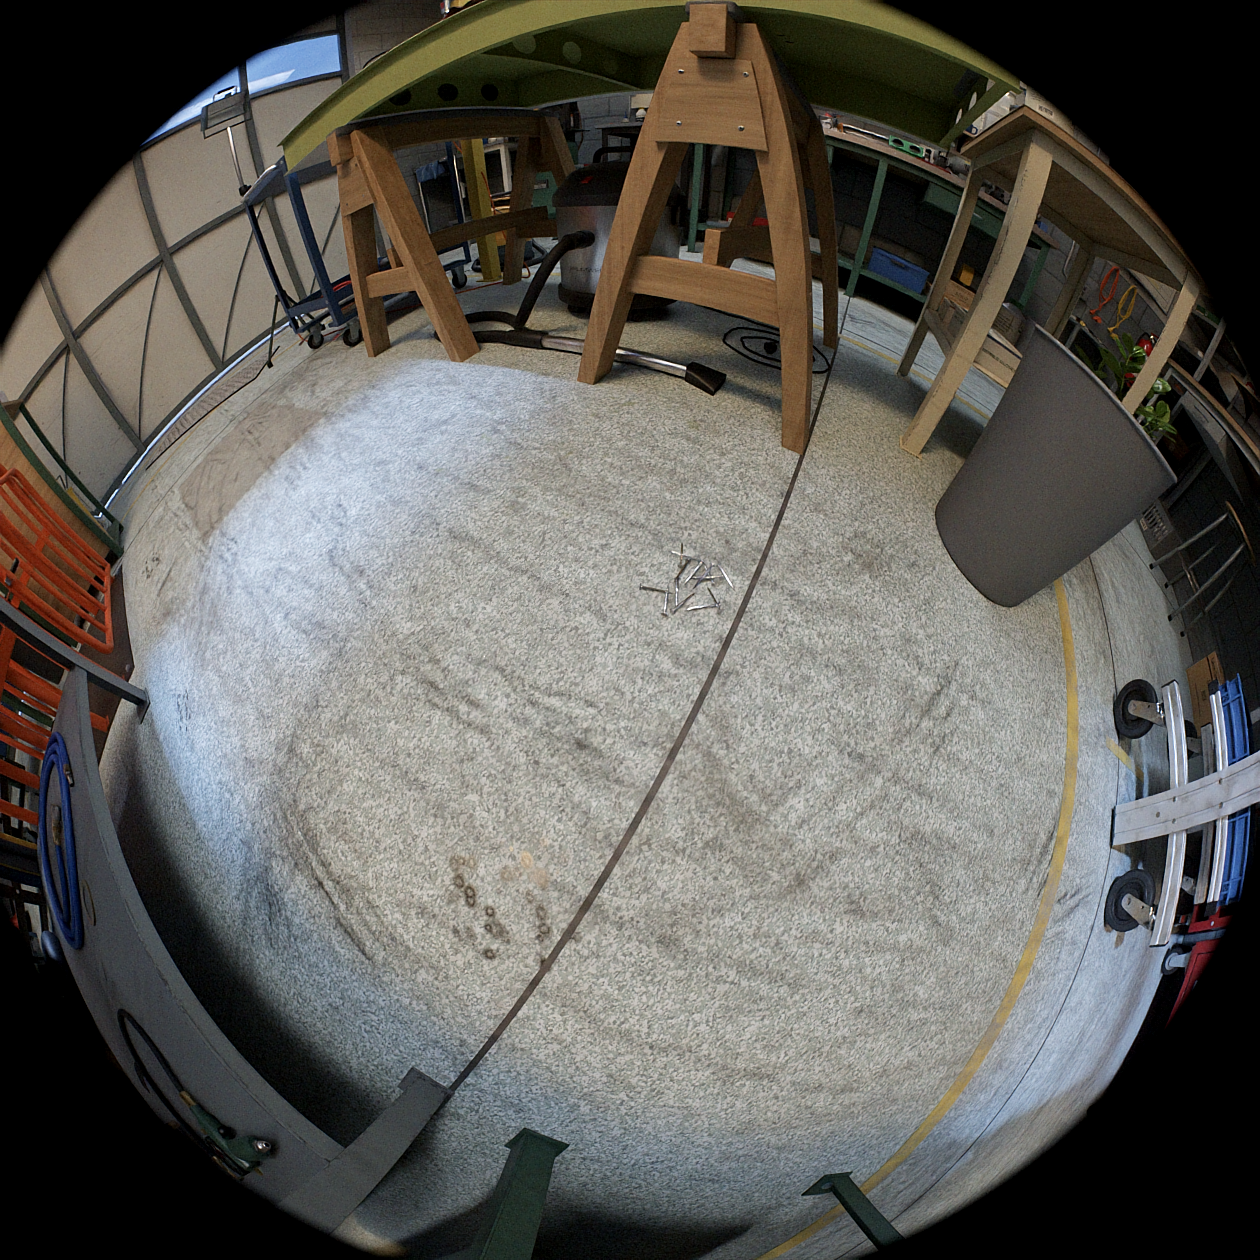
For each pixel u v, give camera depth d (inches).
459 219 33.79
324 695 15.61
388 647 16.80
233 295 37.24
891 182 29.91
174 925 7.66
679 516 20.16
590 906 12.11
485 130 15.27
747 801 13.87
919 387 31.10
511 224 28.94
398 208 15.77
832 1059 7.80
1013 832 11.69
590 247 25.05
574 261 27.08
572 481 21.39
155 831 10.37
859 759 14.39
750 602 17.83
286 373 36.66
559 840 13.28
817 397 26.91
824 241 22.59
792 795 13.89
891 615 17.54
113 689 11.41
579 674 16.29
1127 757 11.53
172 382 36.28
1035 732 14.01
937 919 10.49
